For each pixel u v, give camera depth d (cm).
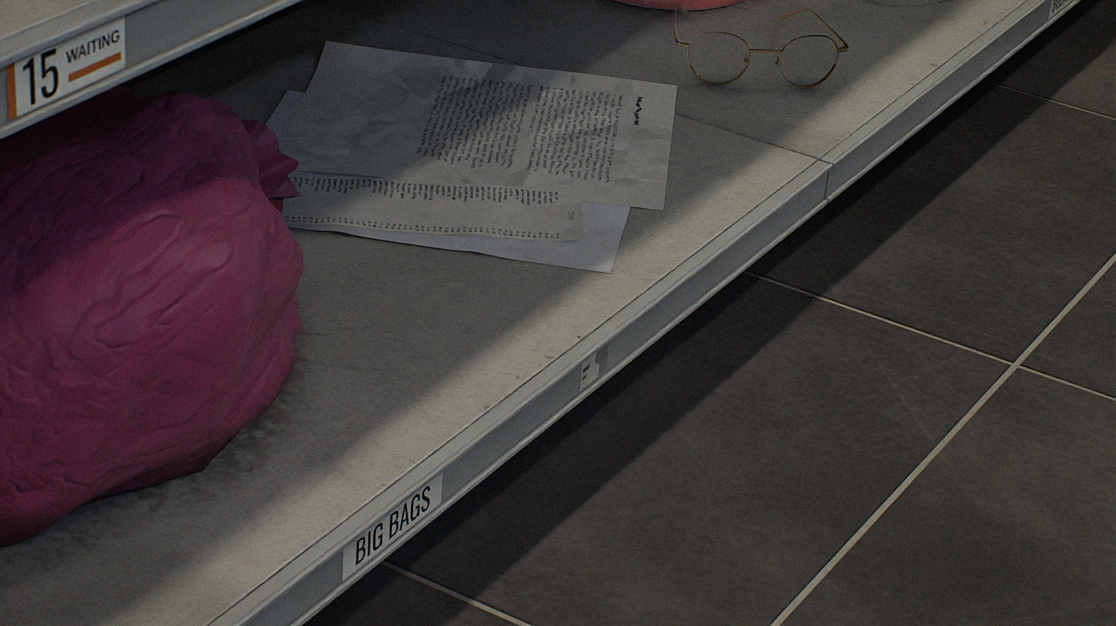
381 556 127.6
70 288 111.9
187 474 127.3
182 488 126.6
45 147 120.0
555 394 141.2
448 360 140.8
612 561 147.8
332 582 124.2
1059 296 184.2
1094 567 151.3
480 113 172.6
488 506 152.2
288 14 186.9
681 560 148.5
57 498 116.4
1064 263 189.4
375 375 138.6
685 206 161.7
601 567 147.1
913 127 183.9
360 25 186.0
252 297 120.1
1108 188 202.7
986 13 198.8
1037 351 176.1
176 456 121.4
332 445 131.5
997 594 147.8
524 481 155.1
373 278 149.1
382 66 178.5
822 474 158.7
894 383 170.2
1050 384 171.8
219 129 128.1
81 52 92.0
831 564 149.6
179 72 175.3
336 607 141.4
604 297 149.2
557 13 191.4
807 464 159.6
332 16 187.2
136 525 123.2
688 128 173.3
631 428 162.0
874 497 156.6
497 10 191.0
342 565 124.6
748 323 176.5
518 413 137.6
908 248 189.6
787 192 165.1
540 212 159.0
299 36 183.1
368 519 125.5
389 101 173.1
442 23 187.7
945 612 145.6
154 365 114.3
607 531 150.7
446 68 179.0
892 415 166.2
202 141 125.6
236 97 172.1
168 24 96.3
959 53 190.5
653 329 151.2
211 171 122.6
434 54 182.0
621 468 157.4
